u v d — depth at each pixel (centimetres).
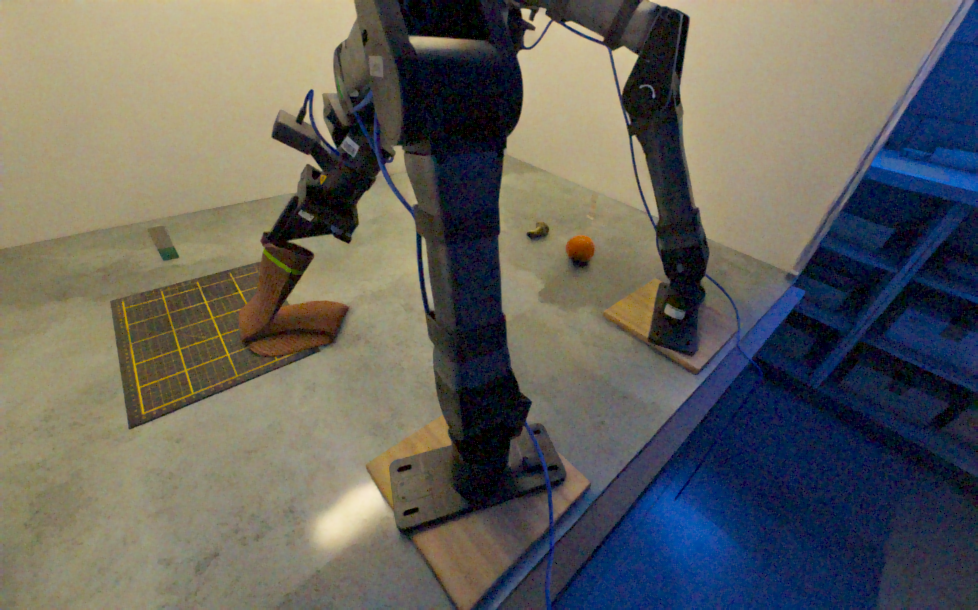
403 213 97.0
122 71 70.8
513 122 27.4
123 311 60.9
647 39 48.2
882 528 118.5
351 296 69.0
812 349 165.6
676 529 113.1
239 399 50.2
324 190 50.5
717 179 93.6
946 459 128.4
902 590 105.4
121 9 67.2
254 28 80.1
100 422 46.1
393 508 40.1
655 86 50.2
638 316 69.4
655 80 49.9
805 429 145.9
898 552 113.2
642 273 83.7
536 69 120.0
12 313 58.8
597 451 48.6
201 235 80.9
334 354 57.7
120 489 40.4
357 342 60.1
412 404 51.8
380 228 89.8
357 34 31.9
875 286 146.5
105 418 46.5
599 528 41.6
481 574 36.0
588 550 39.8
